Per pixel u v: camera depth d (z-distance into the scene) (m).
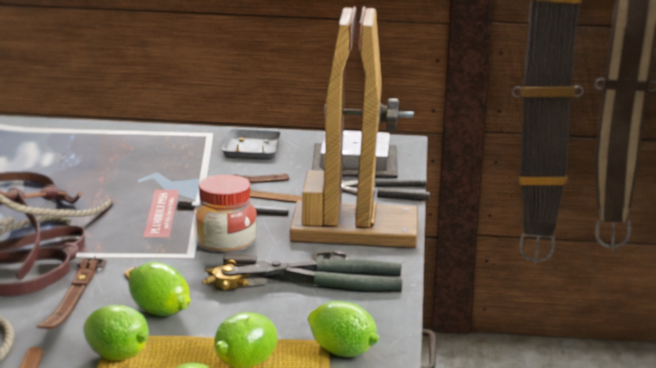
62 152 2.074
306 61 3.310
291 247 1.772
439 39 3.265
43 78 3.383
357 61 3.301
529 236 3.439
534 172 3.301
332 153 1.745
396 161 2.057
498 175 3.383
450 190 3.395
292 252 1.757
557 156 3.282
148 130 2.179
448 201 3.407
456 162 3.365
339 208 1.804
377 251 1.766
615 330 3.519
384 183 1.971
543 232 3.357
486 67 3.267
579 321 3.518
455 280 3.488
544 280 3.482
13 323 1.560
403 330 1.565
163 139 2.131
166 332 1.548
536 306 3.512
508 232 3.439
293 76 3.328
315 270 1.692
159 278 1.557
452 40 3.248
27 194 1.823
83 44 3.341
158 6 3.288
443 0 3.225
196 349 1.507
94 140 2.121
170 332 1.548
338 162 1.750
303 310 1.606
